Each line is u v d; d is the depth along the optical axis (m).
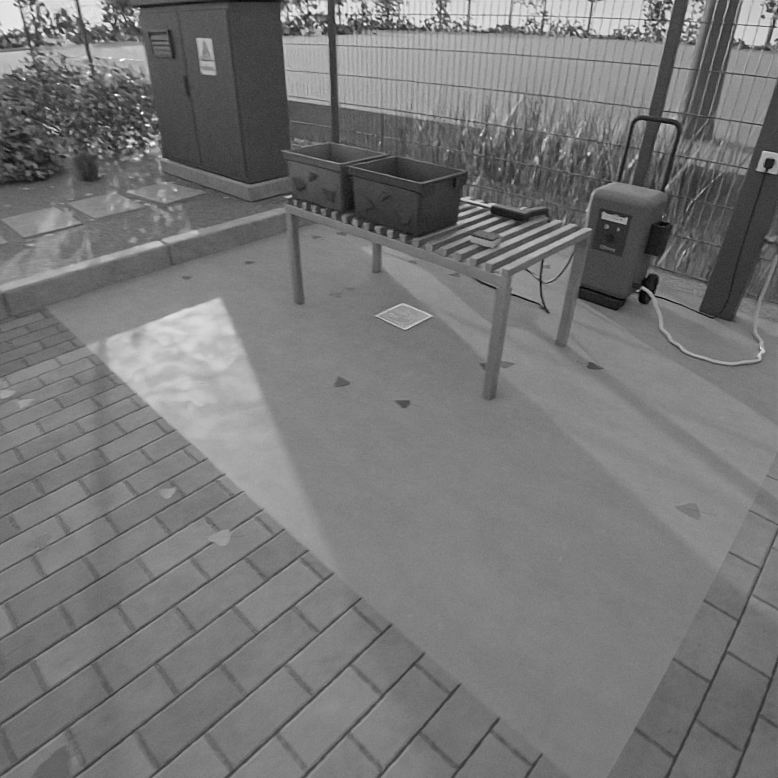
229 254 3.252
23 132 4.678
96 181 4.749
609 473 1.717
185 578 1.382
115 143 5.396
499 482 1.682
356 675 1.181
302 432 1.875
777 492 1.645
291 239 2.503
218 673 1.178
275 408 1.987
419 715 1.111
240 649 1.226
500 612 1.312
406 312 2.627
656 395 2.075
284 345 2.362
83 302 2.709
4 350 2.315
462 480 1.689
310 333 2.452
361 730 1.085
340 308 2.661
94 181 4.751
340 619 1.294
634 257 2.490
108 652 1.210
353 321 2.550
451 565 1.426
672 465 1.748
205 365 2.225
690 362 2.279
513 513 1.577
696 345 2.400
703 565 1.422
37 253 3.283
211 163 4.379
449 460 1.764
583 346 2.379
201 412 1.958
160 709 1.110
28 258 3.215
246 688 1.152
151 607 1.310
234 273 3.013
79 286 2.768
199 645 1.232
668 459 1.772
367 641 1.248
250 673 1.180
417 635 1.261
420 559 1.442
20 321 2.539
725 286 2.545
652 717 1.102
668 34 2.453
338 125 4.250
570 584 1.377
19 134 4.582
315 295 2.782
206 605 1.318
